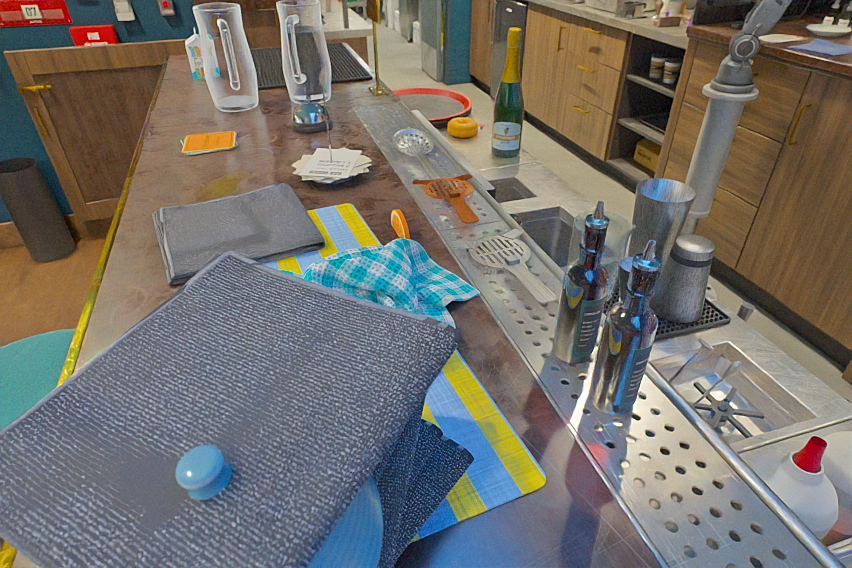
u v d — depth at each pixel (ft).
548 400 1.657
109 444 0.931
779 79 6.744
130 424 0.961
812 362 6.918
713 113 6.466
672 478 1.435
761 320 7.611
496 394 1.679
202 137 3.525
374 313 1.110
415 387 0.952
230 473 0.864
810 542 1.280
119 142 8.900
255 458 0.880
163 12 8.280
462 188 2.879
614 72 10.576
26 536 0.811
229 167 3.165
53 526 0.819
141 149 3.423
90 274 8.777
